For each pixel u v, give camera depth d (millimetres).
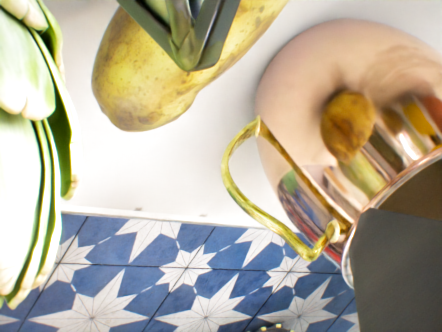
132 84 282
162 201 422
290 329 2162
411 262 69
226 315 2038
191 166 414
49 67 238
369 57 350
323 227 349
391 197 419
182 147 402
